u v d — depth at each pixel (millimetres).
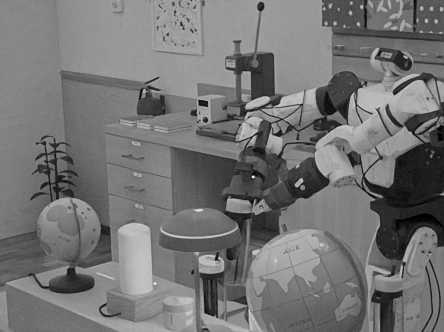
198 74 5790
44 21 6660
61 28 6698
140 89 6178
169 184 5090
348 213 4252
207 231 2336
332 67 5022
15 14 6519
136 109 5995
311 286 2079
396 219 2999
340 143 2691
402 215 2978
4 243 6593
